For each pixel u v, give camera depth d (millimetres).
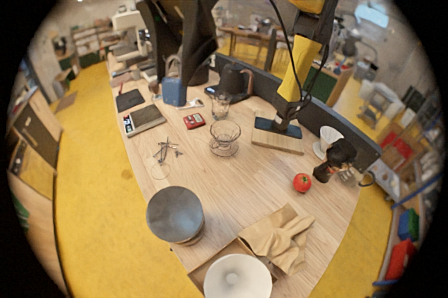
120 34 861
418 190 810
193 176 406
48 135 1128
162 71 184
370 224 1068
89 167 1293
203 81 782
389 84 7212
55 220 787
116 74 852
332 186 410
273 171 440
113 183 1229
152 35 147
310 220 271
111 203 1089
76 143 1491
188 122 534
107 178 1252
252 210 352
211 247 283
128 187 1233
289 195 386
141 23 812
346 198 379
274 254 257
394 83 6444
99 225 922
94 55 3870
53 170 1041
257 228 318
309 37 269
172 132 516
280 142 503
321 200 376
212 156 460
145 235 969
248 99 718
